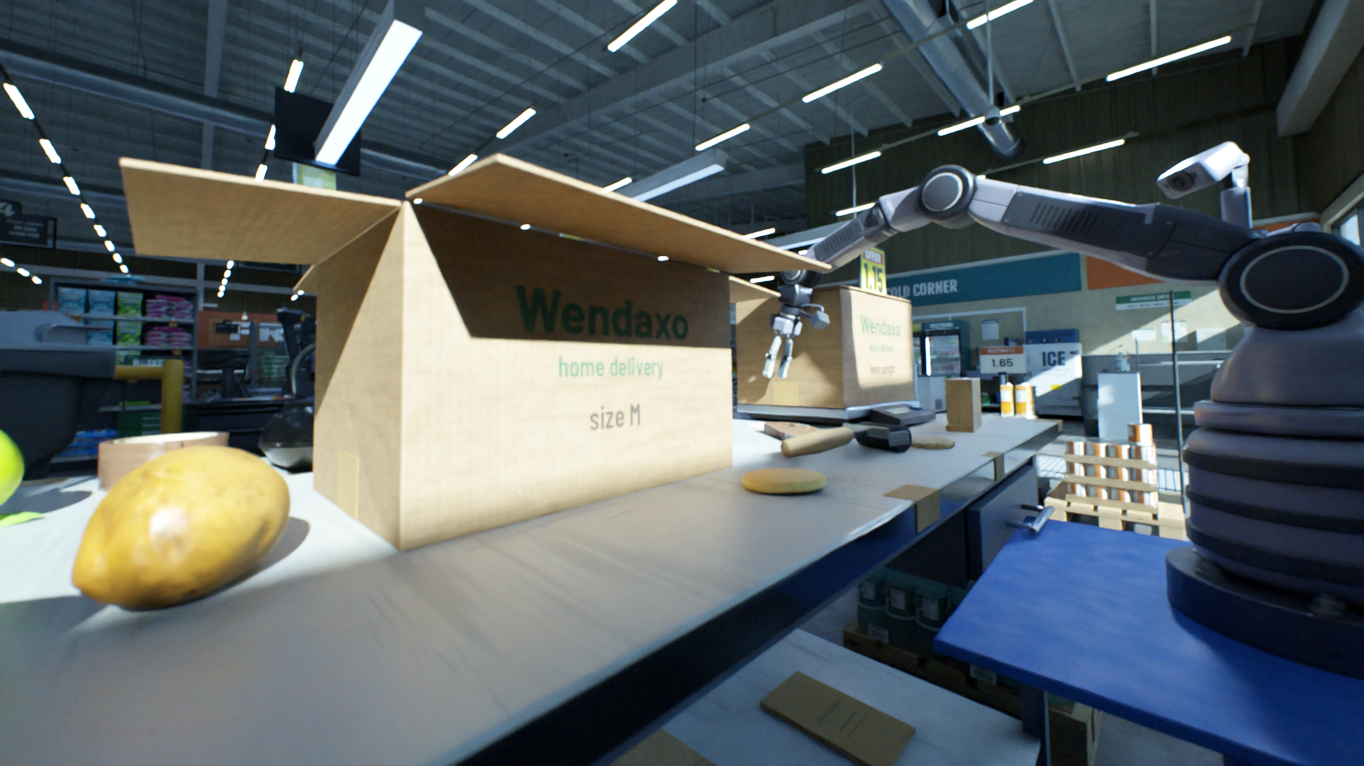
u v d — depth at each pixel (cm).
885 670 121.7
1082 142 934.2
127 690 17.8
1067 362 879.0
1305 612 42.1
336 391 43.2
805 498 43.1
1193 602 49.4
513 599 24.6
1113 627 48.5
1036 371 911.1
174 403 268.1
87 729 15.8
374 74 233.3
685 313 52.1
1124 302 882.8
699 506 41.0
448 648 20.2
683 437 51.1
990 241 1039.7
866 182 1236.1
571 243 41.7
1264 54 777.5
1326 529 42.4
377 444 34.8
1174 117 845.8
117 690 17.8
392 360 33.1
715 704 110.1
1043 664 42.6
